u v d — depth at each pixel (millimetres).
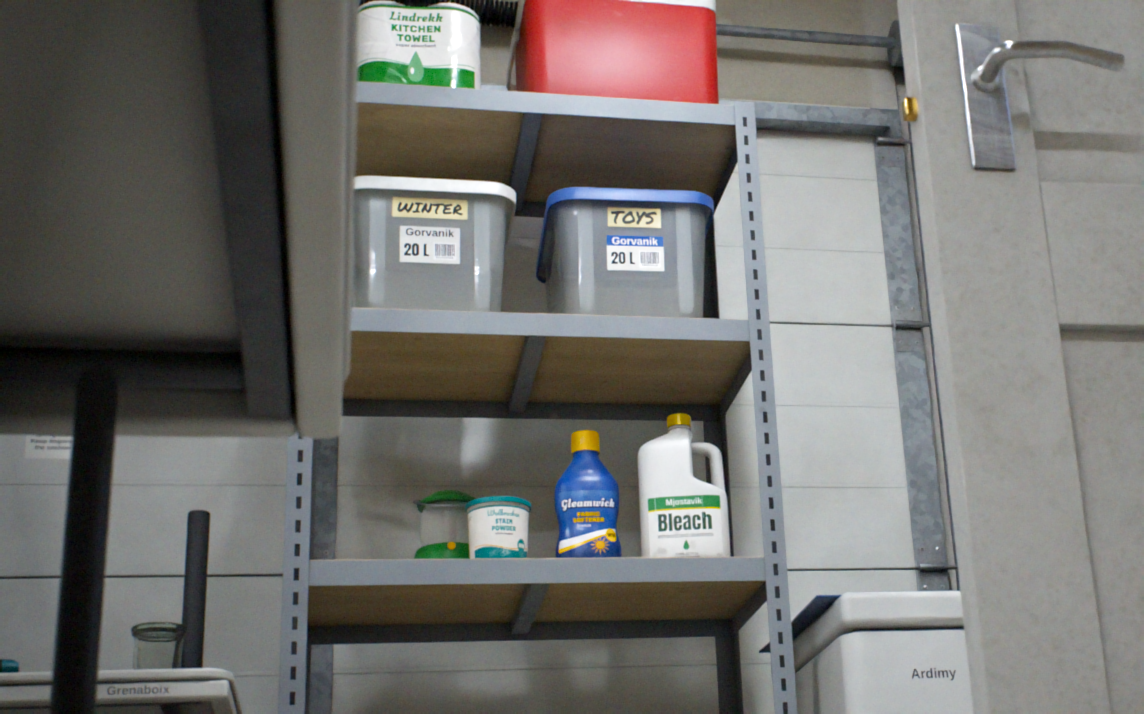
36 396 995
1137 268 1556
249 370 945
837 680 2704
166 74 704
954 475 1464
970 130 1564
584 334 2905
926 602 2722
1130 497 1485
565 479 2957
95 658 891
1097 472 1487
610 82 3187
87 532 907
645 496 2928
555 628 3128
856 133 3823
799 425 3539
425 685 3157
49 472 3124
